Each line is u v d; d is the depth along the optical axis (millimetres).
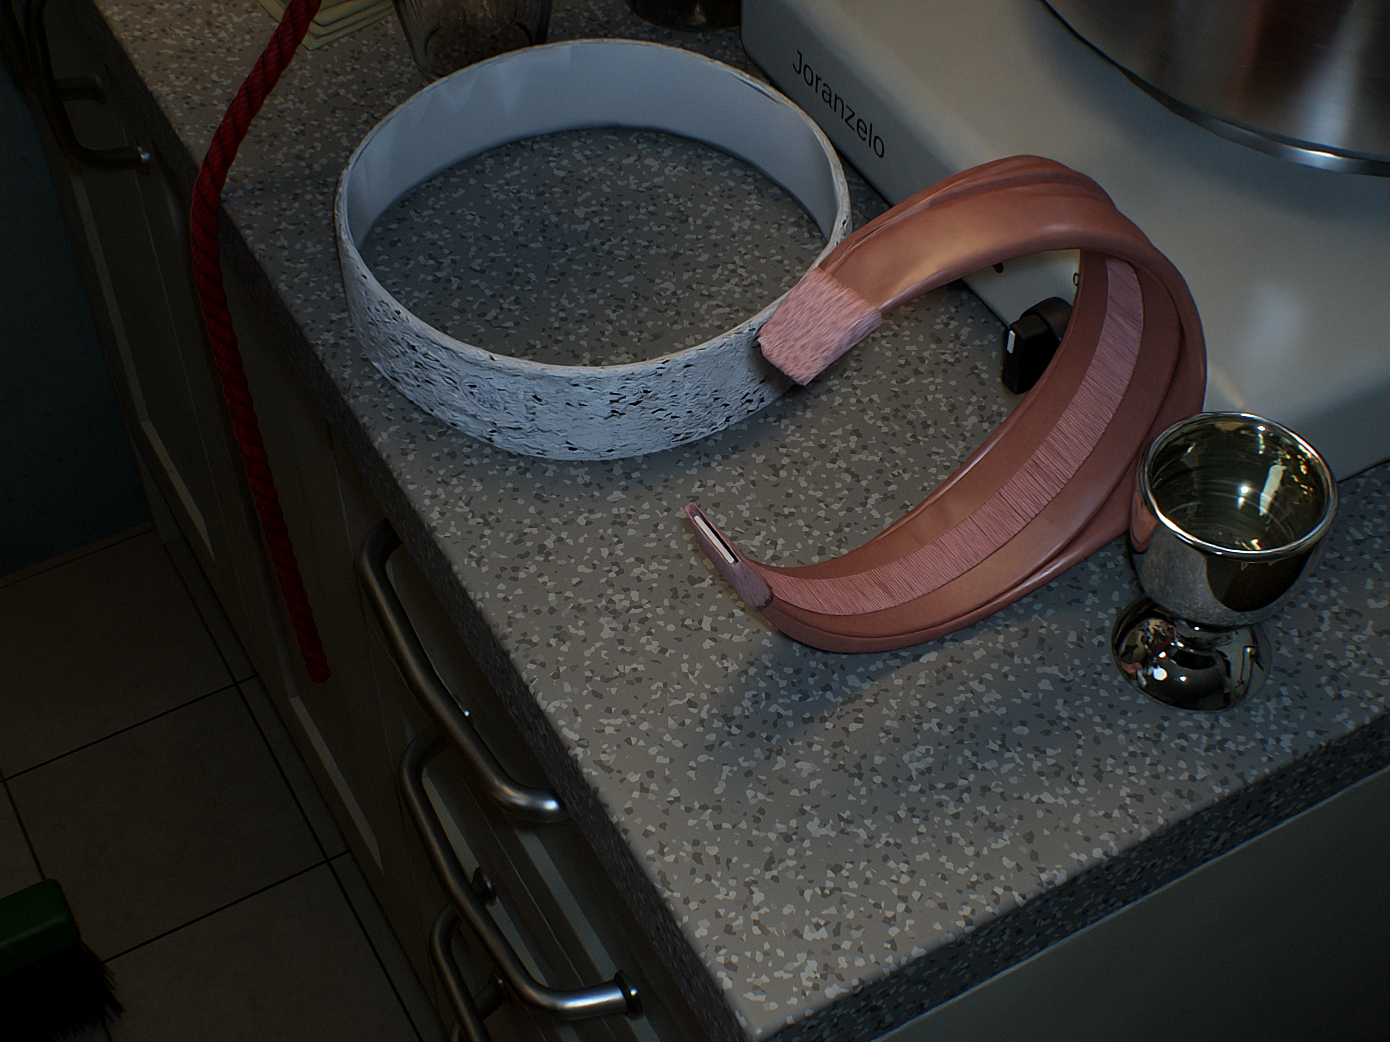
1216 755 618
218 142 770
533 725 647
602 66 789
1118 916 630
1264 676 632
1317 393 623
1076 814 604
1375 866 721
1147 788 610
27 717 1745
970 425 708
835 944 575
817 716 627
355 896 1632
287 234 773
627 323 741
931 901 584
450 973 1012
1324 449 640
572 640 646
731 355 681
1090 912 616
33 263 1644
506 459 697
